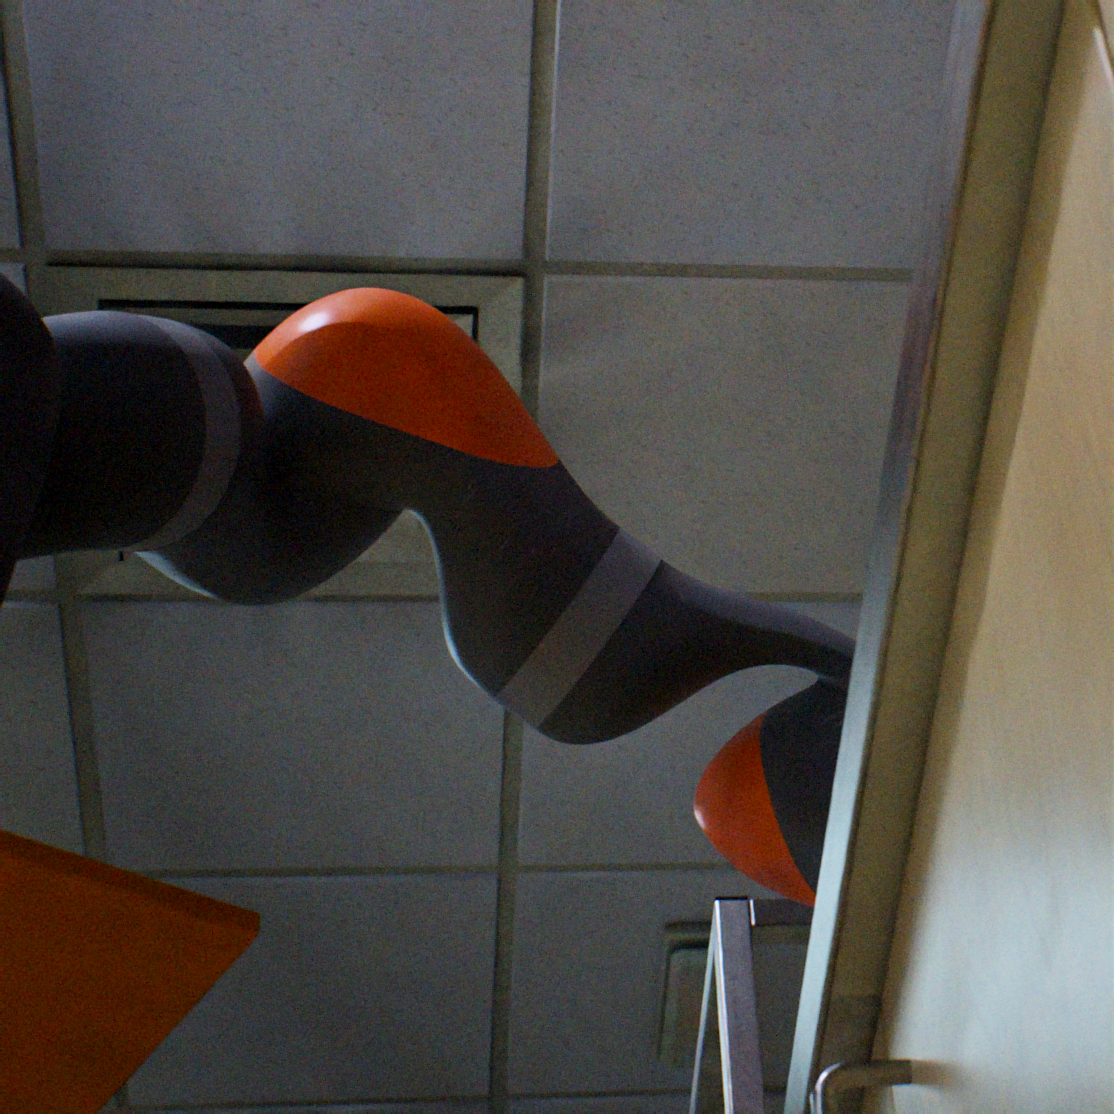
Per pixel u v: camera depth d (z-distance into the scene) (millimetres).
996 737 933
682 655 1785
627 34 3364
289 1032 4531
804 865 1773
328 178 3447
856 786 1081
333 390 1739
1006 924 910
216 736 4064
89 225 3448
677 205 3541
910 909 1097
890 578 1009
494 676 1779
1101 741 784
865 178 3551
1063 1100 822
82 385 1541
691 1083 4761
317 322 1754
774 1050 4729
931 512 992
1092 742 795
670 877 4399
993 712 939
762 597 4028
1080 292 821
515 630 1761
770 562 3974
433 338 1764
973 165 893
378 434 1743
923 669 1044
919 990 1072
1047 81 876
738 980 2018
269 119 3379
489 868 4341
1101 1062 776
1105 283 790
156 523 1580
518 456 1772
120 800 4127
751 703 4160
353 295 1775
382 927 4389
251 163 3418
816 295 3665
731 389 3753
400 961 4449
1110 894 769
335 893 4322
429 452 1750
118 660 3940
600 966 4523
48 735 4019
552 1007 4577
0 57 3277
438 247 3537
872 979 1164
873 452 3861
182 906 1123
